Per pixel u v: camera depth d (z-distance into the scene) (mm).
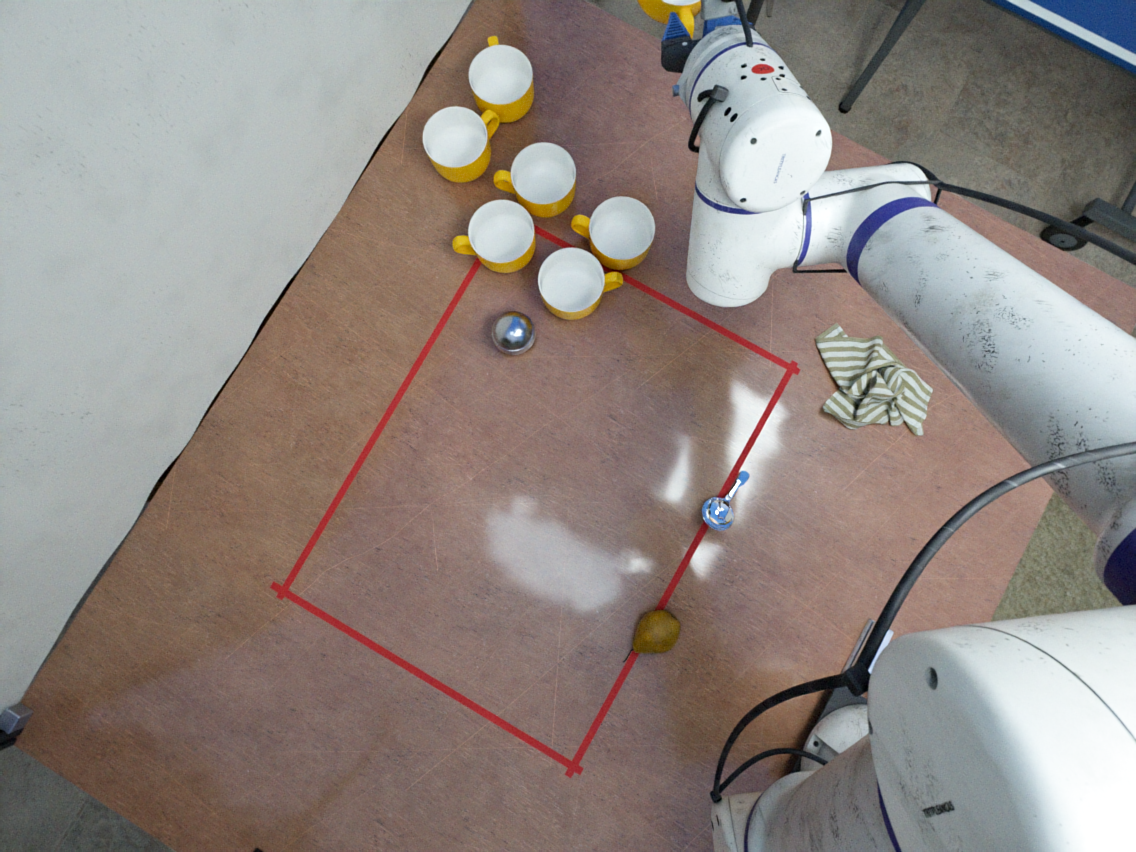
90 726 956
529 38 1083
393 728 952
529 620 970
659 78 1073
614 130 1063
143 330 803
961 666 224
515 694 957
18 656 911
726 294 690
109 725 956
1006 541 979
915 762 252
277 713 956
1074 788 185
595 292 1020
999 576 973
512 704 955
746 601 971
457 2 1054
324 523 989
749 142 508
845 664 957
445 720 953
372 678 961
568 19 1087
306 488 996
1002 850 201
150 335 818
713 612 969
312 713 956
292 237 977
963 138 1941
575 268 1023
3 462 720
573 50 1080
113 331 761
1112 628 233
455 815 937
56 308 677
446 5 1030
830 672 958
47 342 689
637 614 970
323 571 980
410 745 949
